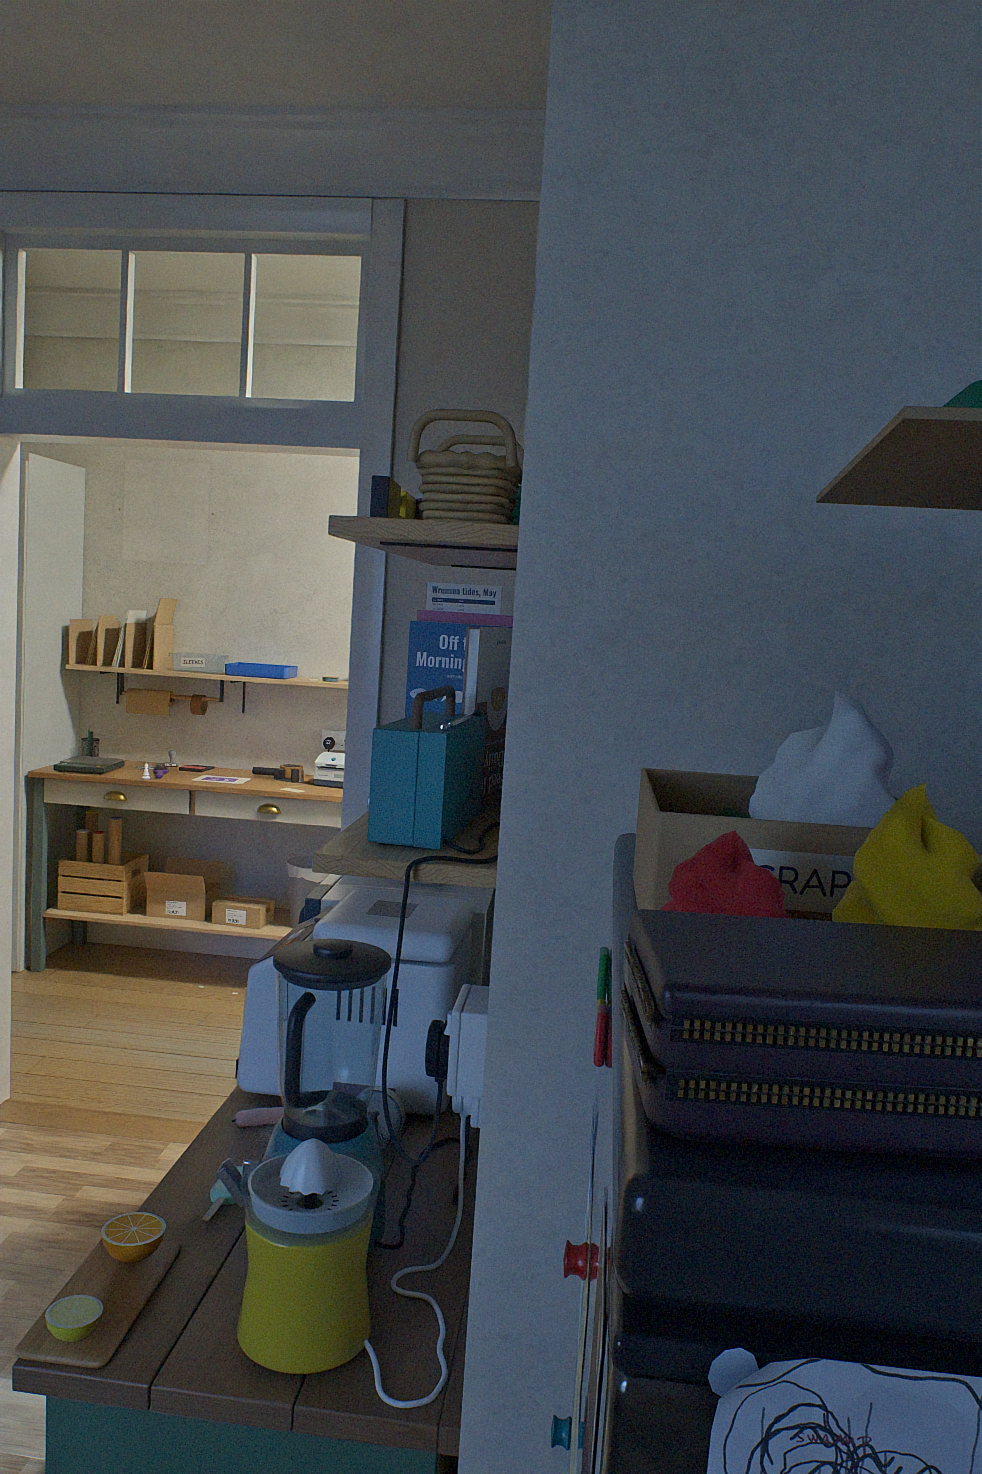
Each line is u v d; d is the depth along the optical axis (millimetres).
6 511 3379
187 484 5051
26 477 4595
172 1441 1146
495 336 3081
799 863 570
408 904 1877
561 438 937
